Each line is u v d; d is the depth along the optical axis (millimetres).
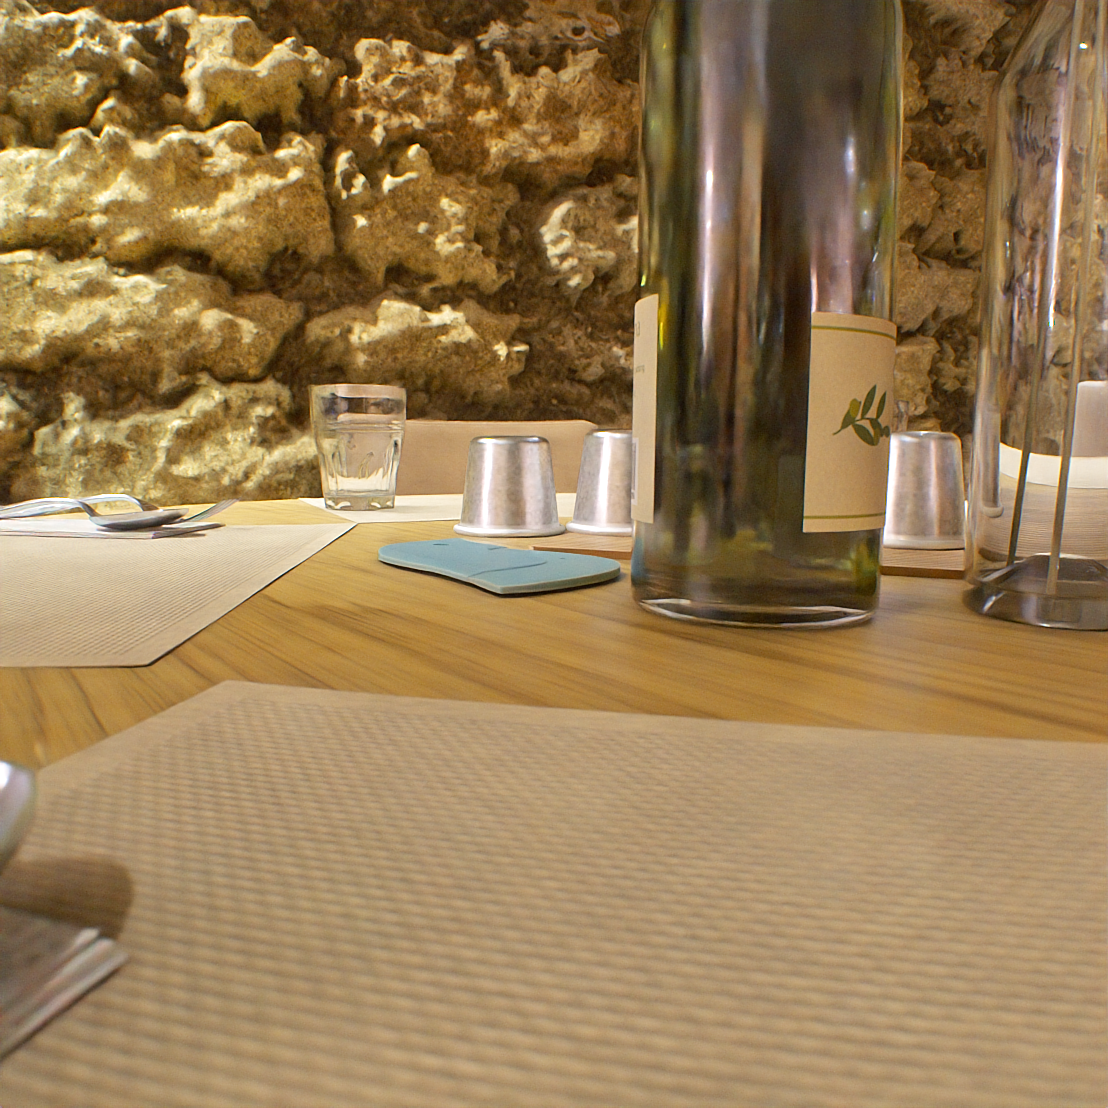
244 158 1269
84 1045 73
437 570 346
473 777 138
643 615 273
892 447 429
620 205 1587
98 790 129
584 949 90
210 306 1307
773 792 132
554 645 231
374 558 404
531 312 1580
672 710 175
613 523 474
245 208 1267
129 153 1202
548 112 1490
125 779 133
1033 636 245
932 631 252
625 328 1663
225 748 148
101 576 340
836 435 242
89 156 1200
